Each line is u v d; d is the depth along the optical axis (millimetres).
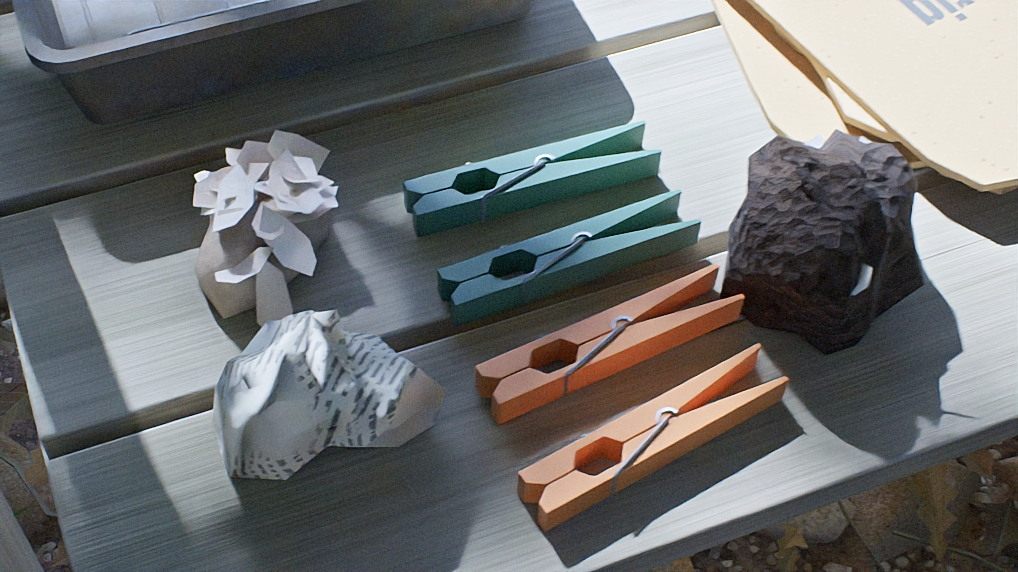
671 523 500
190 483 505
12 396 782
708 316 539
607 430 505
